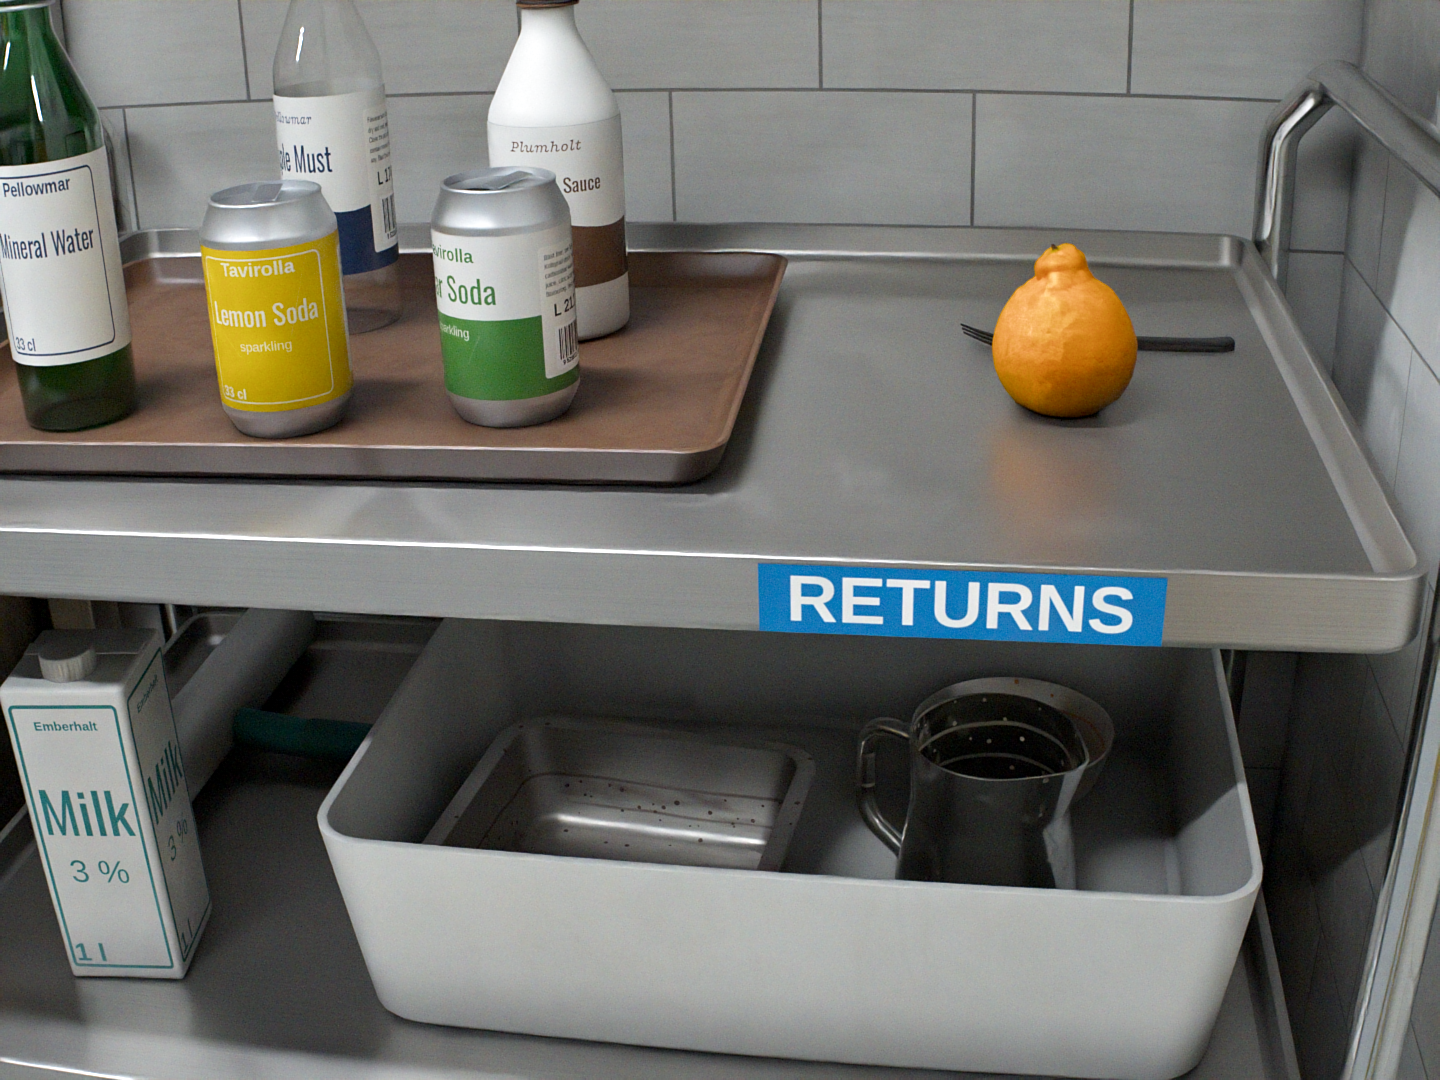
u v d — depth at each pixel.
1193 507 0.713
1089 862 0.981
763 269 1.019
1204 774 0.929
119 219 1.138
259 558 0.663
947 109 1.089
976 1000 0.799
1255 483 0.735
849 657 1.119
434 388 0.867
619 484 0.748
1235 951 0.776
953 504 0.723
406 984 0.857
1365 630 0.606
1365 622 0.605
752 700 1.141
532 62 0.875
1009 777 0.924
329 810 0.841
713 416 0.815
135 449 0.763
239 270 0.769
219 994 0.898
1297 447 0.773
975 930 0.776
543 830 1.025
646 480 0.742
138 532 0.667
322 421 0.813
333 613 1.320
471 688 1.058
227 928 0.953
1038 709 0.897
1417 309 0.897
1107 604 0.617
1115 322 0.785
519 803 1.010
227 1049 0.857
